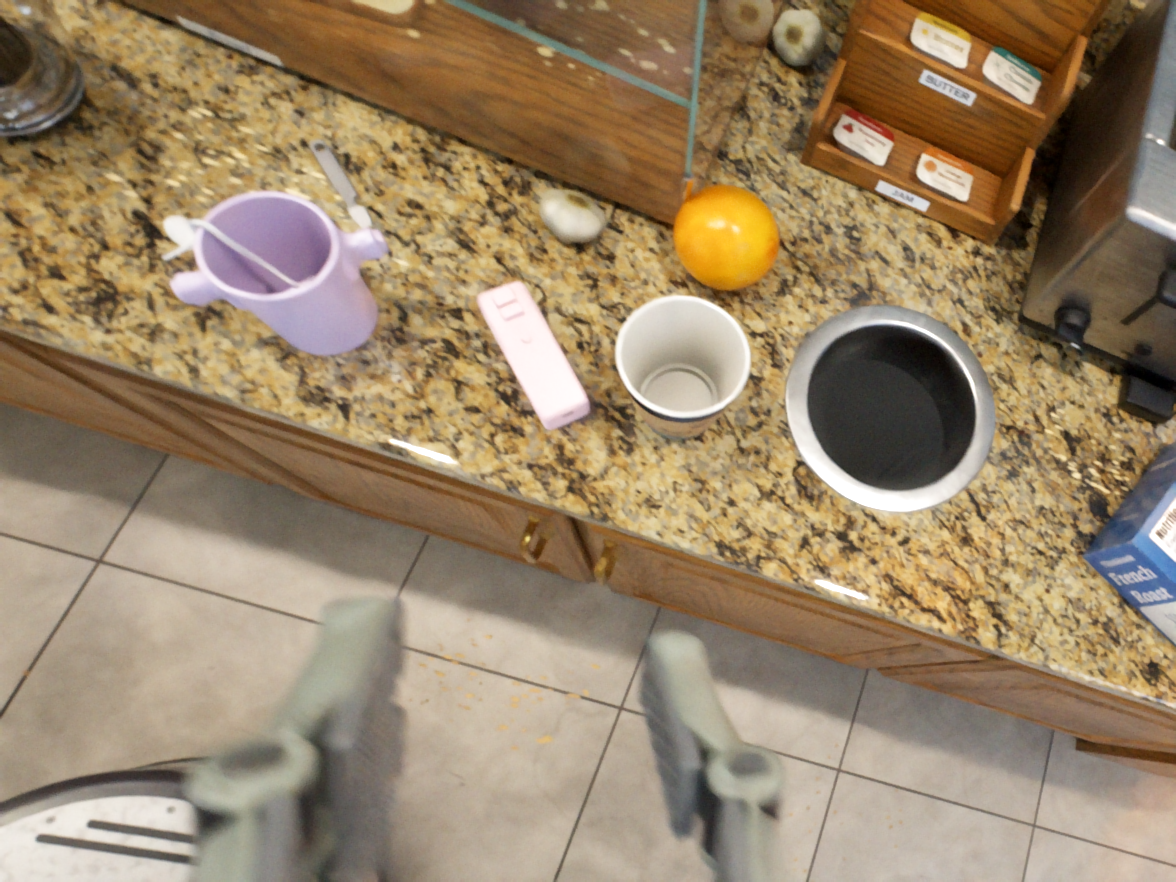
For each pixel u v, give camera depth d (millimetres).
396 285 625
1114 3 809
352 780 132
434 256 639
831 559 671
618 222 691
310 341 570
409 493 921
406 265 631
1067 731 1473
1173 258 617
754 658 1510
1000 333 778
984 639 693
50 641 1214
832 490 687
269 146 623
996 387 761
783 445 684
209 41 630
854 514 687
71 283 561
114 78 603
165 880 988
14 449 1260
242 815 113
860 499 690
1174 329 702
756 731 1478
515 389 631
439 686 1348
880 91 750
